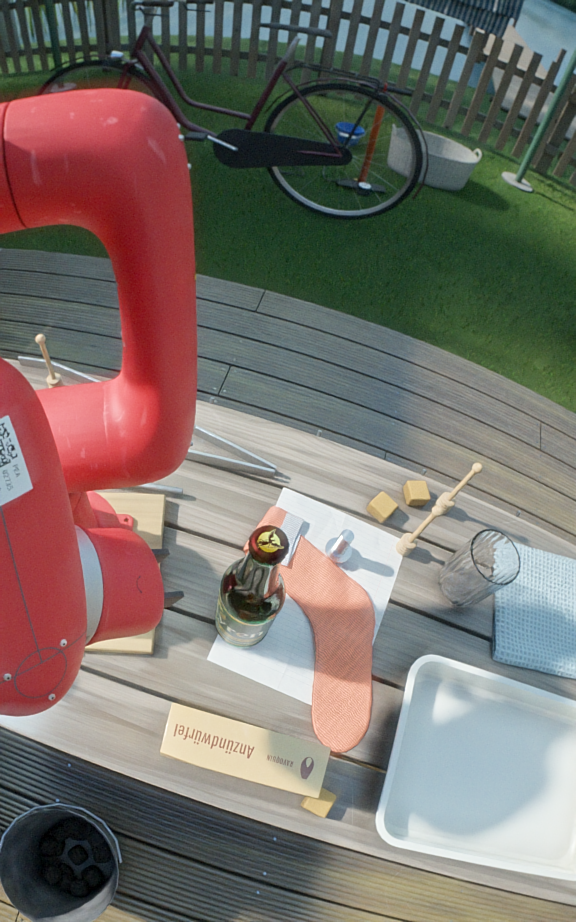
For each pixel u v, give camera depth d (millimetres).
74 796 1381
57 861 1298
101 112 165
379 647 607
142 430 329
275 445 660
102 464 347
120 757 579
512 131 1959
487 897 1323
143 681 596
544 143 1913
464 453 1611
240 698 593
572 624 610
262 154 1626
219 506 640
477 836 559
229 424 666
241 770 474
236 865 1347
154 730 585
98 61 1288
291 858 1351
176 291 252
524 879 549
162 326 266
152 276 240
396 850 559
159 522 619
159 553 370
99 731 584
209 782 574
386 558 629
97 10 1781
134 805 1377
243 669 600
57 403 332
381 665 602
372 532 636
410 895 1328
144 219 212
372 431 1618
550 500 1587
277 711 591
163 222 215
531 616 611
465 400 1662
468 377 1689
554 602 616
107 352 1676
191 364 304
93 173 187
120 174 189
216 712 594
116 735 584
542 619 611
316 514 640
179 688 595
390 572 625
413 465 1595
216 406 672
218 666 600
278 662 602
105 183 193
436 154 1981
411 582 624
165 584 619
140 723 587
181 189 208
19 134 166
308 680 598
